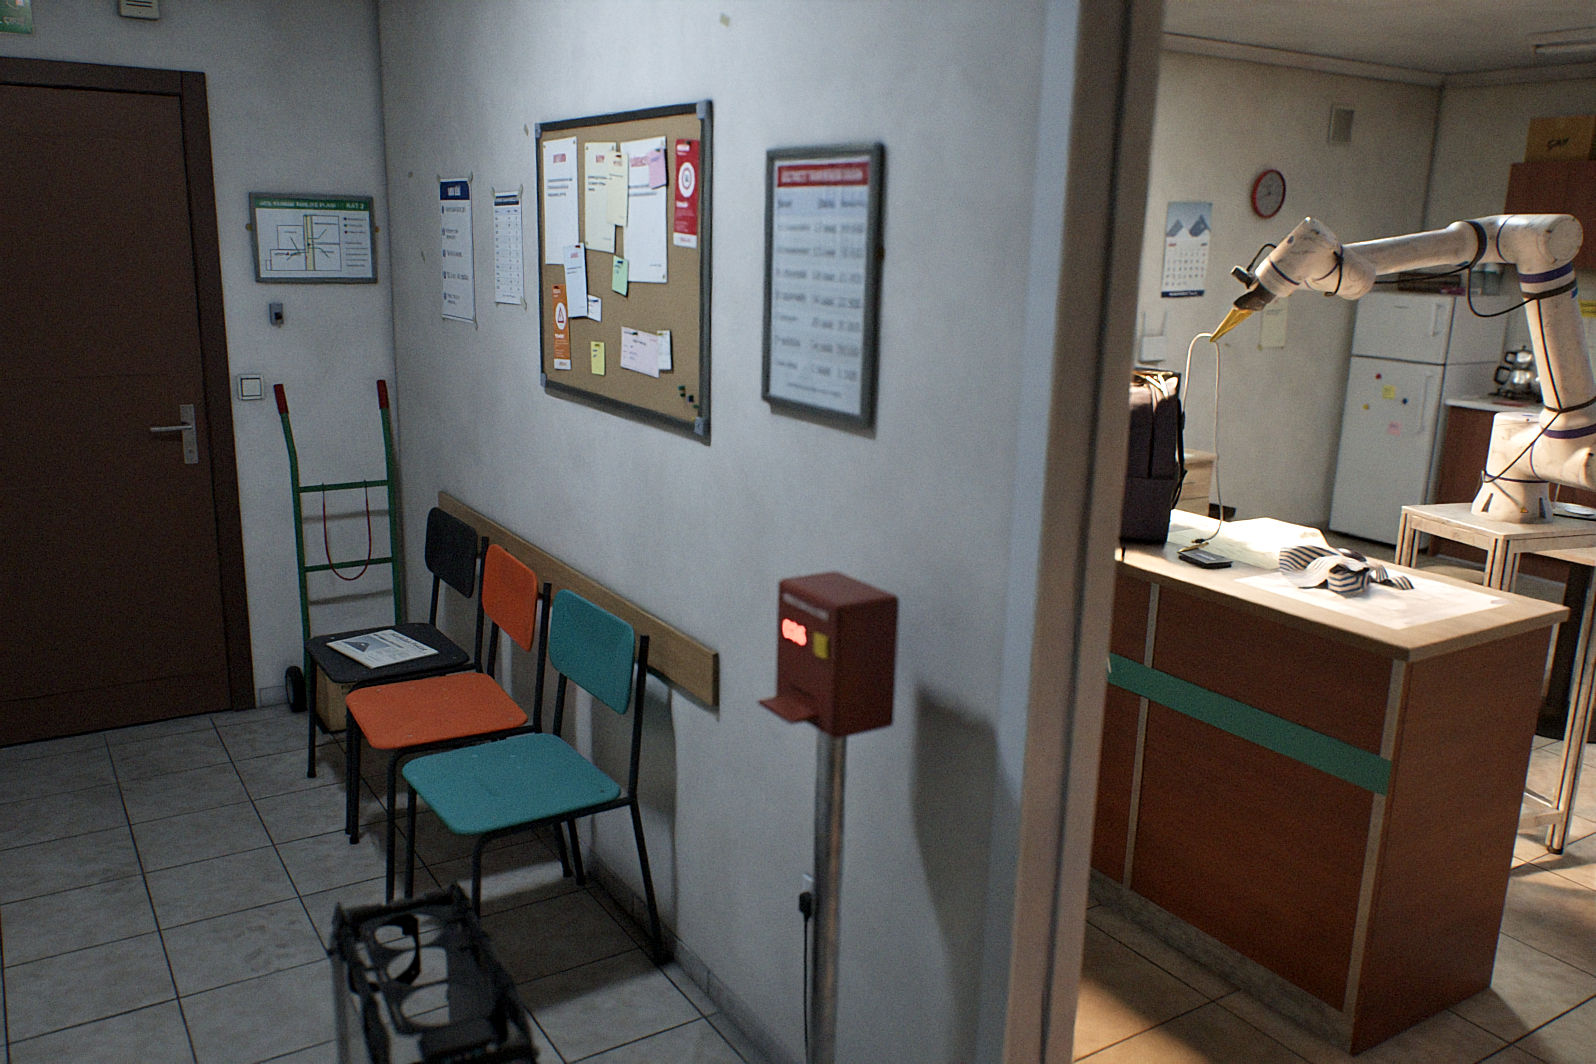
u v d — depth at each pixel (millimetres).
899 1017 2289
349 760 3632
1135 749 3204
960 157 1903
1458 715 2707
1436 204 7595
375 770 4099
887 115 2040
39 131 3881
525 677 3776
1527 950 3225
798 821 2517
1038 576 1842
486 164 3591
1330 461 7692
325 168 4331
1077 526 1870
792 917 2578
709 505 2689
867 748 2283
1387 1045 2829
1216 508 6950
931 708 2110
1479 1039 2859
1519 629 2730
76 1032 2757
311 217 4334
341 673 3656
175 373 4223
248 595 4496
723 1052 2746
